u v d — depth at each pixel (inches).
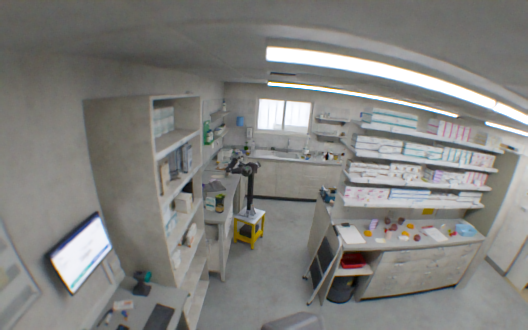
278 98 172.31
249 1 14.58
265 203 169.20
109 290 41.24
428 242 69.79
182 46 32.14
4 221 17.62
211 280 93.35
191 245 66.81
